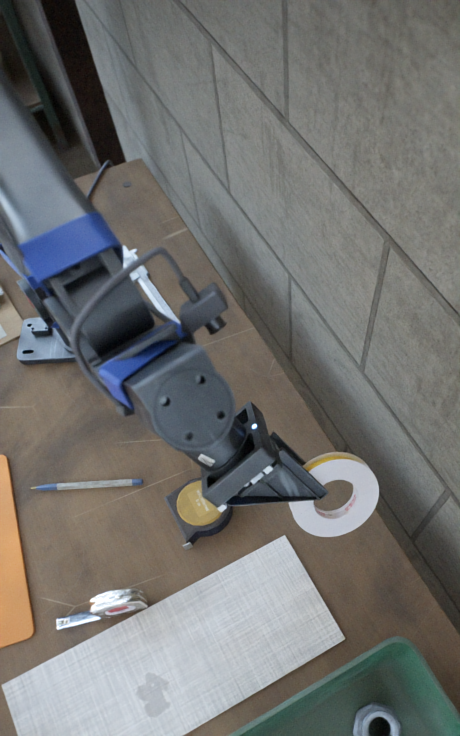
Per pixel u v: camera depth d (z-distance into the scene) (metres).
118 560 0.566
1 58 1.871
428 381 0.517
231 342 0.692
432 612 0.555
